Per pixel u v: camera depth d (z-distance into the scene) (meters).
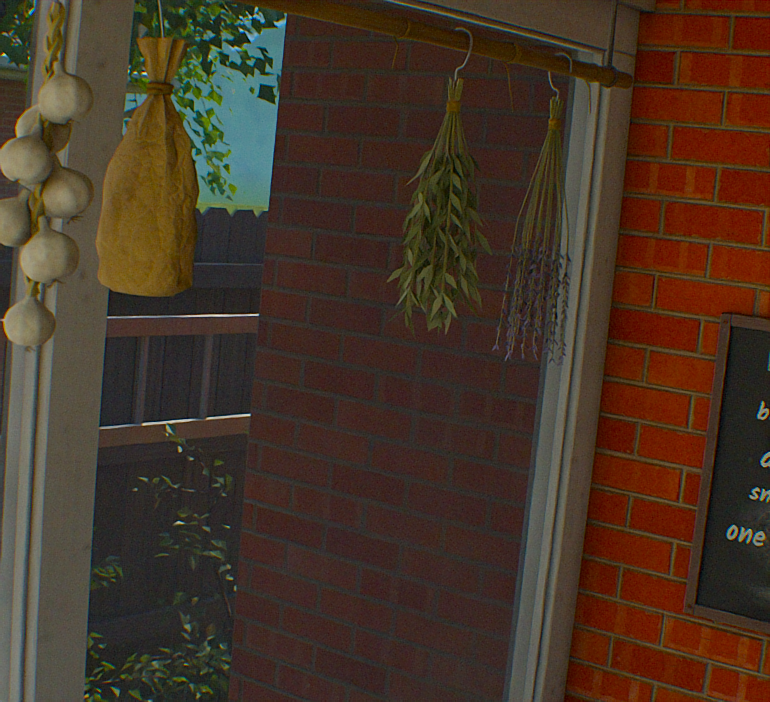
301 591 2.312
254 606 2.230
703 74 2.719
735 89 2.684
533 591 2.864
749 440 2.670
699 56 2.722
